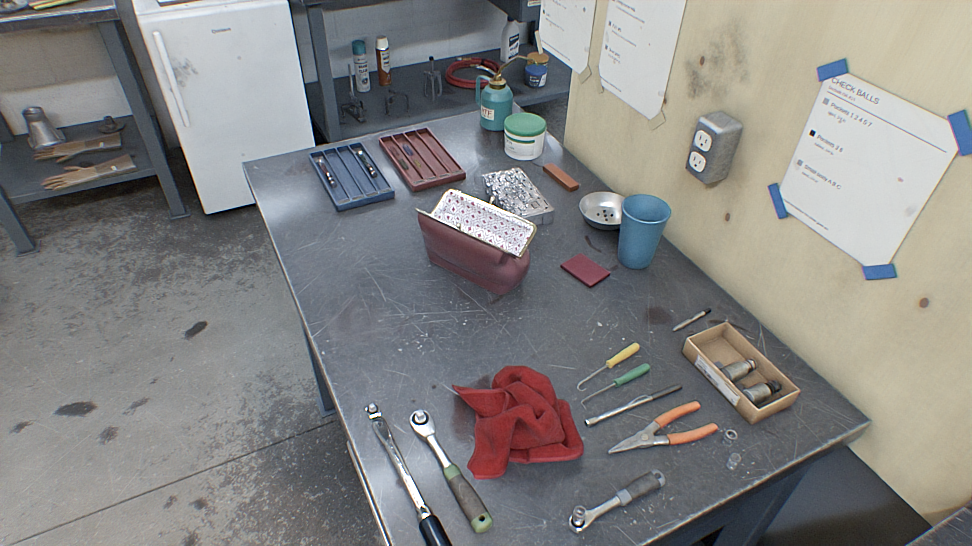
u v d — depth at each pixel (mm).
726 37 963
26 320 2212
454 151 1455
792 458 875
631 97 1207
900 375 864
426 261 1165
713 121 987
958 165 720
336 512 1716
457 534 783
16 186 2432
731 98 989
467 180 1367
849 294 899
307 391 2013
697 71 1037
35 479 1768
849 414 932
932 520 887
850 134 825
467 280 1129
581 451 851
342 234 1218
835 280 914
